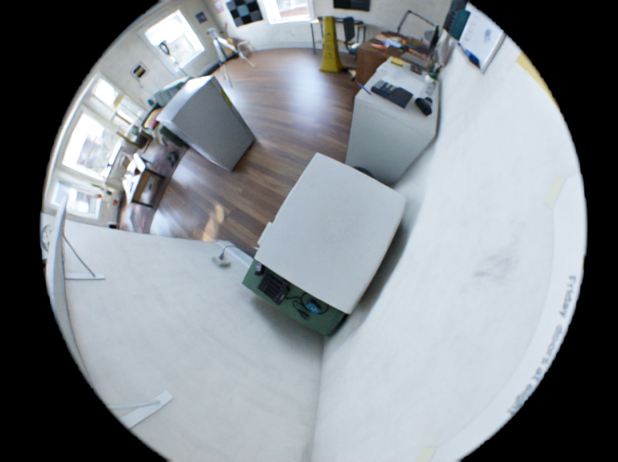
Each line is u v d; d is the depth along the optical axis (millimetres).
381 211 447
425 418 50
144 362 101
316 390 313
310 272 445
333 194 469
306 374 376
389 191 453
